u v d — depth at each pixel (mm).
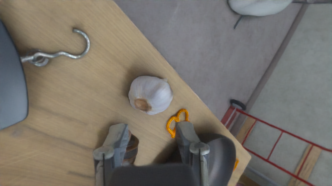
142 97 245
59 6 191
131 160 267
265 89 2698
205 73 1913
